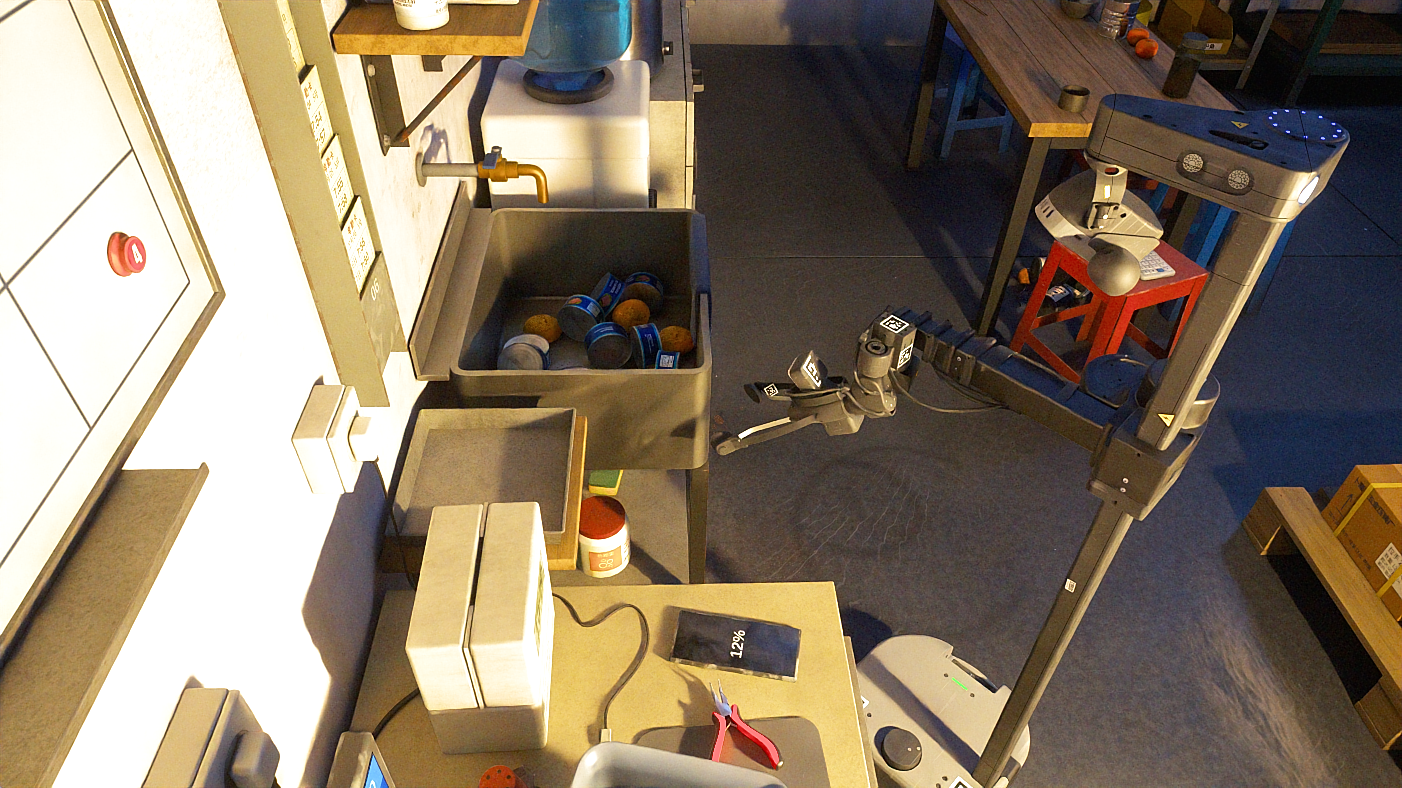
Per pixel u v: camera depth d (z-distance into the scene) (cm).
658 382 141.8
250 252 84.2
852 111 408.1
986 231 333.9
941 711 172.7
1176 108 83.1
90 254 58.7
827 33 463.0
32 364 53.2
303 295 96.5
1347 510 206.6
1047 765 181.9
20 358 52.2
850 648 118.6
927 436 252.0
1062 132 238.1
